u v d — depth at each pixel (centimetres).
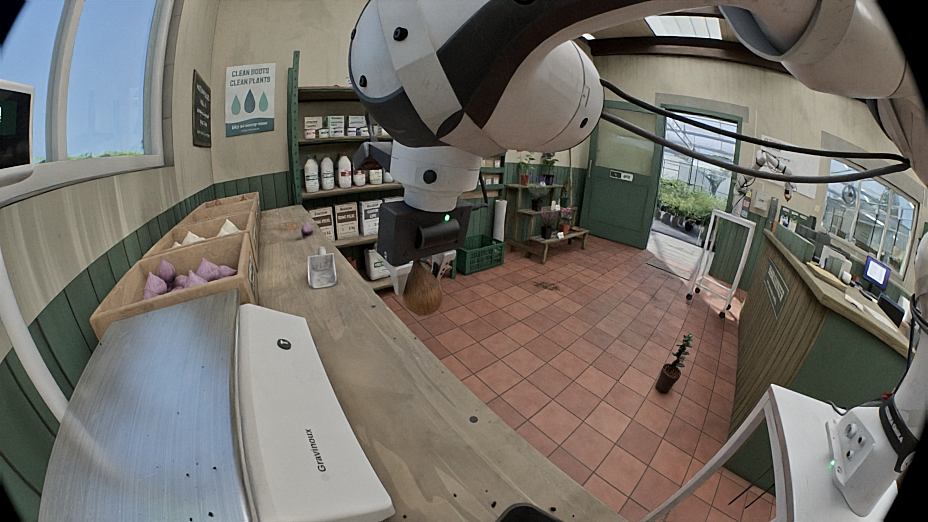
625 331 178.8
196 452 10.7
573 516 16.9
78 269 17.9
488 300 219.4
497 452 24.2
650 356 151.4
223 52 111.1
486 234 316.7
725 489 57.6
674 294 230.6
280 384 22.1
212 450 11.3
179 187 76.8
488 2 6.5
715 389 113.8
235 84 126.6
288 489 12.6
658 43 238.2
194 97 84.7
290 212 119.4
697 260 330.8
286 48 137.3
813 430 13.1
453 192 25.7
